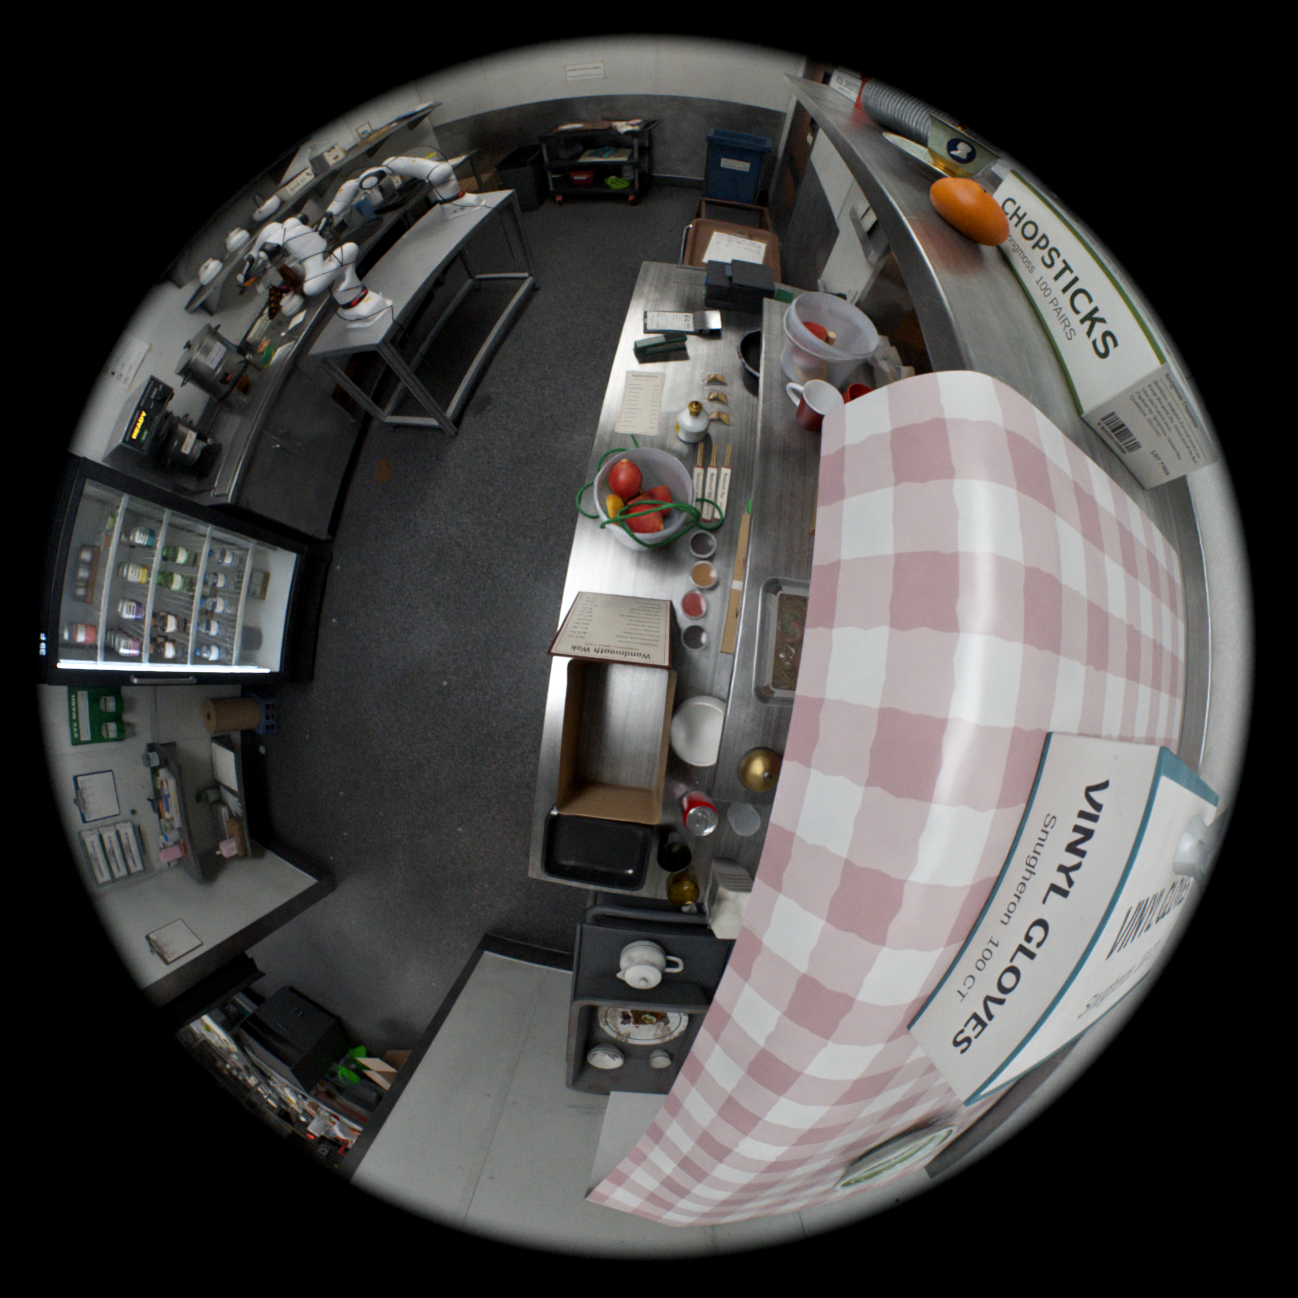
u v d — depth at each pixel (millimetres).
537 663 1905
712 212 2038
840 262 867
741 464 1065
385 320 1086
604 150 1493
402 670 1904
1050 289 88
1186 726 98
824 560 171
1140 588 107
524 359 1970
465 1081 802
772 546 838
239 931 928
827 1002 115
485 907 1857
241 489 1103
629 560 1055
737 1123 117
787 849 157
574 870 894
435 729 1894
